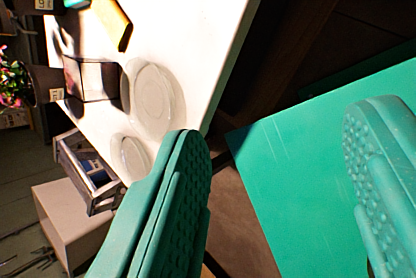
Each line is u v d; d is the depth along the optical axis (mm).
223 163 688
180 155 66
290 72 746
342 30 823
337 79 867
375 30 764
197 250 65
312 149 312
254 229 1414
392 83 236
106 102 506
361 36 793
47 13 477
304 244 367
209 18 268
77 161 1065
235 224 1515
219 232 1656
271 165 363
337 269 341
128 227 51
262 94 835
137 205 55
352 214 303
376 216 51
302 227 360
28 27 1718
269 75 796
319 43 883
